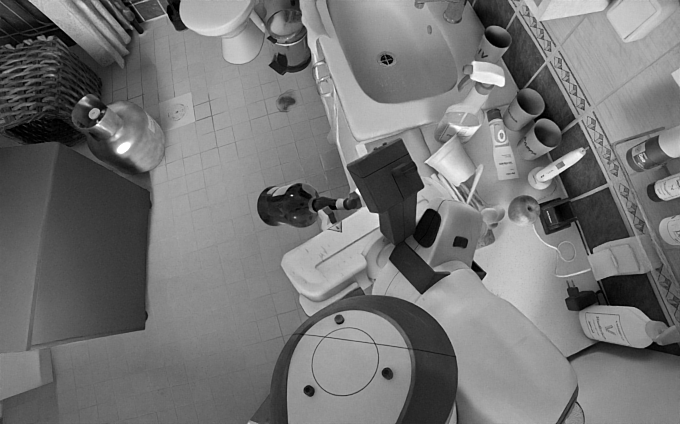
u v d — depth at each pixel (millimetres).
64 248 974
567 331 658
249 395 1396
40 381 1275
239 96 1760
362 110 779
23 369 1223
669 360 525
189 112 1741
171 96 1767
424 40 941
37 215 900
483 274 296
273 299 1504
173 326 1466
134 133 1364
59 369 1402
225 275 1529
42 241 890
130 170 1495
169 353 1435
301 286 322
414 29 972
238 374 1419
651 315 567
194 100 1759
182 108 1751
